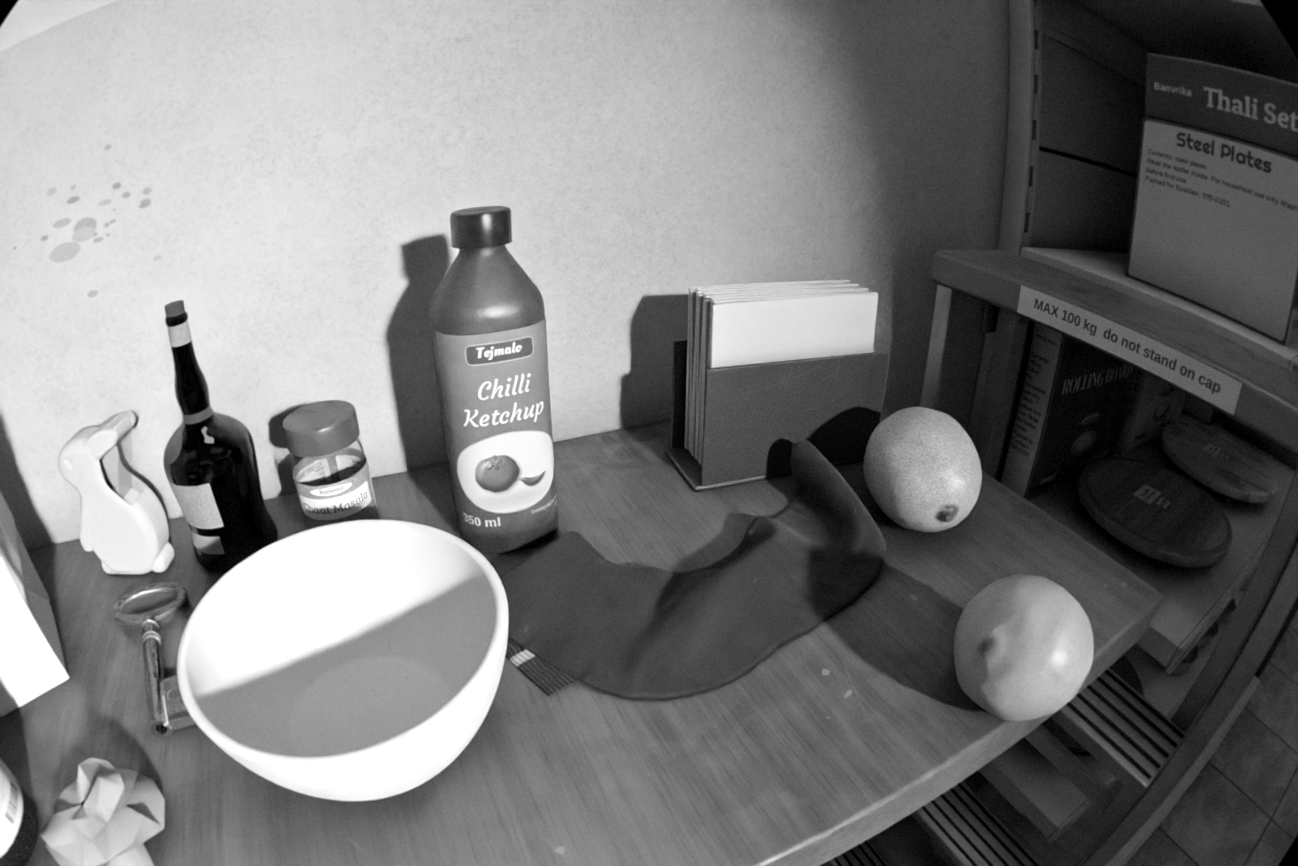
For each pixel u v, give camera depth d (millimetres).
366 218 391
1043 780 694
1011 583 254
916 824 1020
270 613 268
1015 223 598
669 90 432
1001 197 604
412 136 380
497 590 252
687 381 465
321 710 259
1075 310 405
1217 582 548
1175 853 894
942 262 520
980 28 505
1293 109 290
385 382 443
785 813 231
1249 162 355
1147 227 488
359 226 391
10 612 221
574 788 245
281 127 340
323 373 421
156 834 190
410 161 386
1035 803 664
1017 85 536
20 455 331
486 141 401
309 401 424
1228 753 1080
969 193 584
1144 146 461
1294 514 297
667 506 433
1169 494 657
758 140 476
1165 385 816
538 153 418
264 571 268
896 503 375
